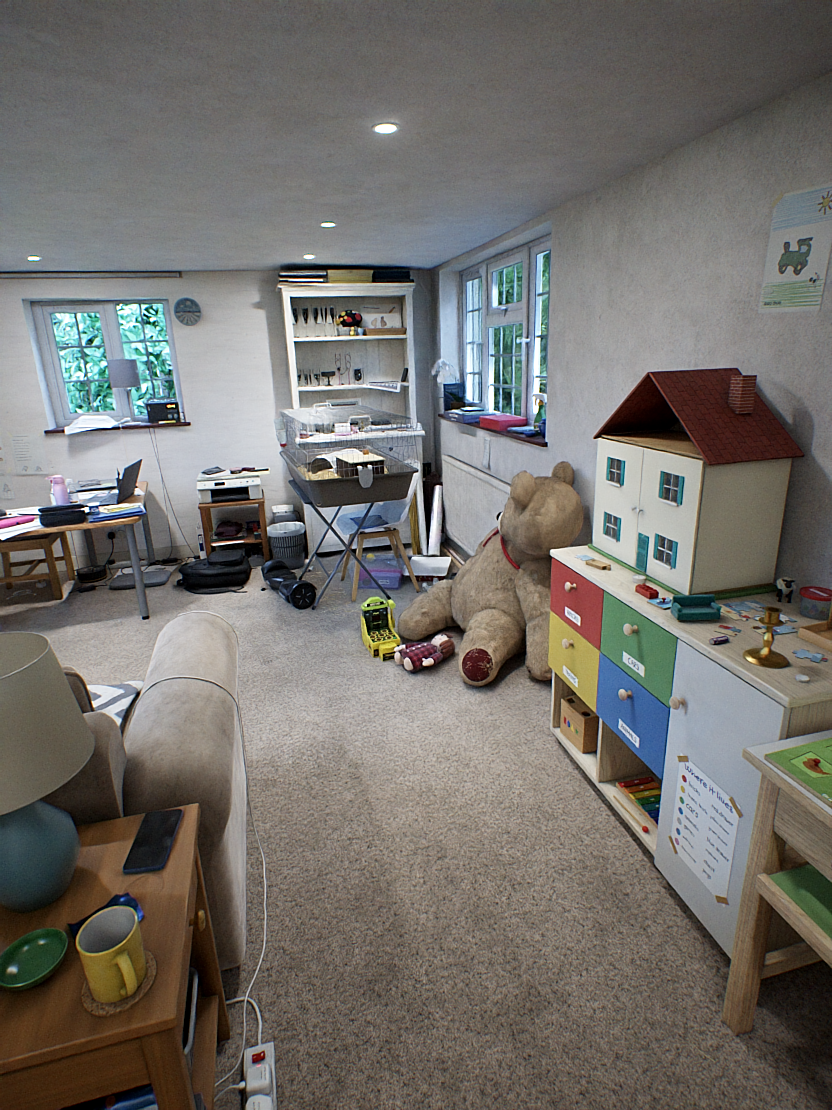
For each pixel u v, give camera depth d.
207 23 1.180
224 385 4.652
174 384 4.735
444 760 2.367
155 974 0.913
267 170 2.113
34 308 4.353
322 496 3.329
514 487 2.601
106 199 2.407
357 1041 1.408
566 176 2.321
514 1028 1.423
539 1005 1.471
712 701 1.459
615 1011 1.451
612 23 1.234
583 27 1.246
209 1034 1.279
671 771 1.648
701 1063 1.340
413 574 4.022
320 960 1.600
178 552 4.909
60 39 1.219
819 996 1.468
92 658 3.296
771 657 1.370
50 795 1.207
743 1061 1.341
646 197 2.212
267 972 1.574
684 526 1.699
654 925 1.663
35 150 1.836
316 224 2.999
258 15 1.159
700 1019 1.427
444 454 4.956
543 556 2.908
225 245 3.458
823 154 1.541
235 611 3.845
